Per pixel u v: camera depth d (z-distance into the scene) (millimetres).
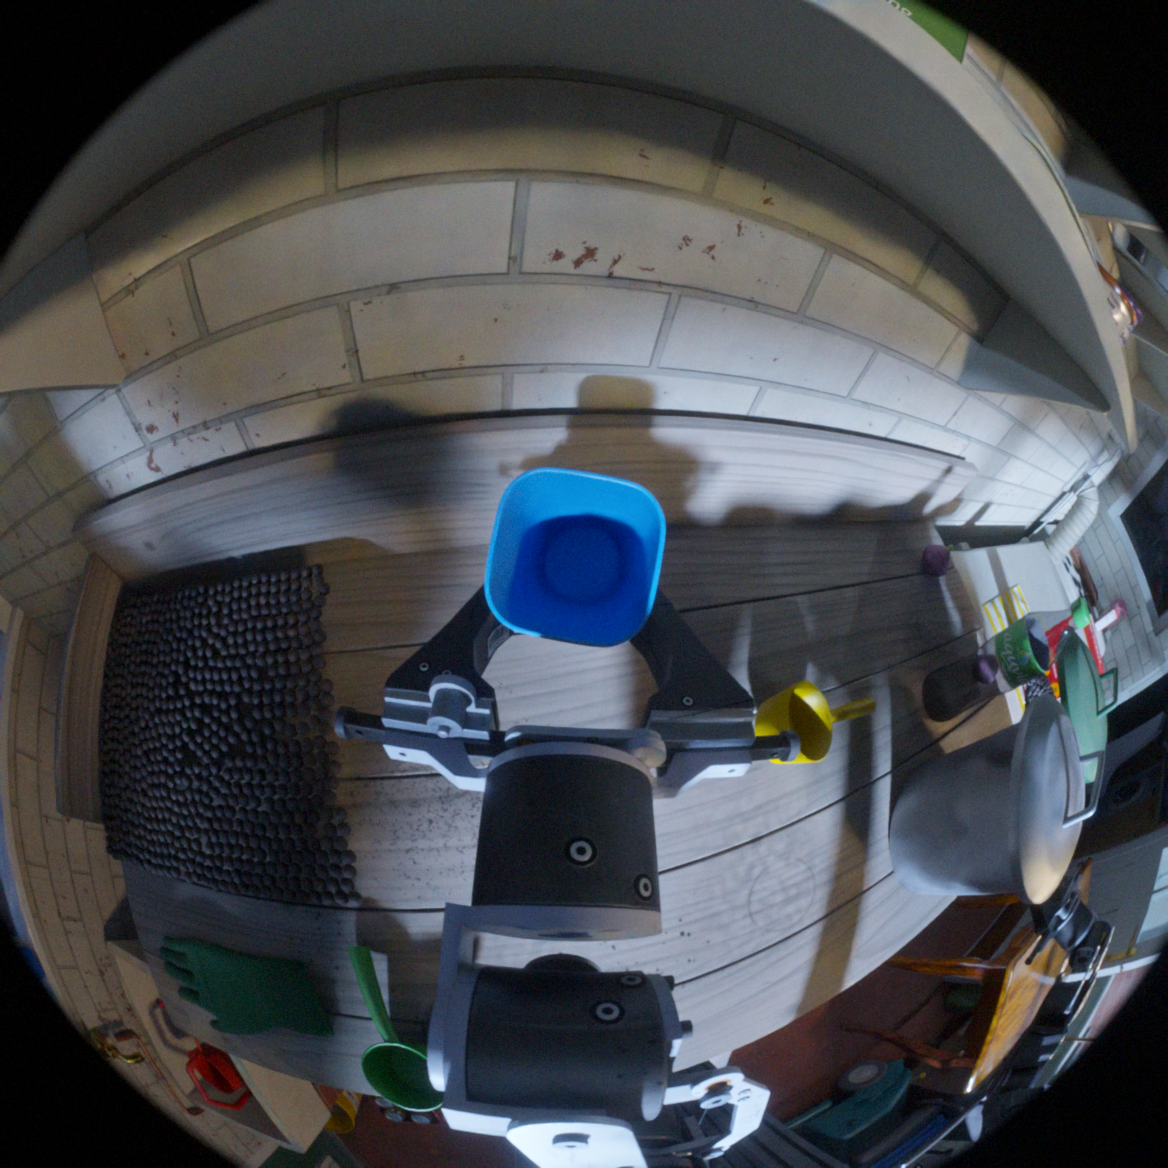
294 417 259
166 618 258
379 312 213
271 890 183
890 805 332
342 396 261
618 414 346
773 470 391
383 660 338
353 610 354
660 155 150
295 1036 136
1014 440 447
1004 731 242
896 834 302
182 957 125
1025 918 653
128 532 227
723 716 150
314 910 220
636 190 173
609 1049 53
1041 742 178
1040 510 784
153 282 101
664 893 279
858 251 207
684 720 149
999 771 208
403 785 292
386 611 359
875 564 488
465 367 273
